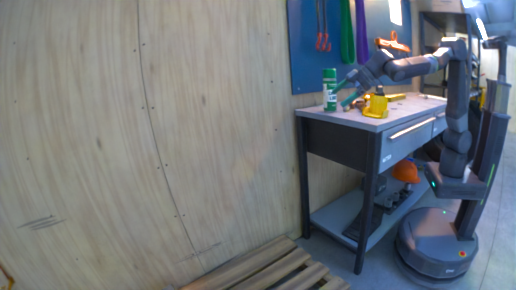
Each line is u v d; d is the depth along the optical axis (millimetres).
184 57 723
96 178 622
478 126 1871
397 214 1449
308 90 1182
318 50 1062
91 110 538
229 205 1106
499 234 1301
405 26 1648
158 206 849
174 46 677
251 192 1175
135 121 682
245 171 1108
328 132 1088
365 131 916
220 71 848
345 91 1404
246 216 1202
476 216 966
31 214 398
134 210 773
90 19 389
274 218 1351
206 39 750
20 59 203
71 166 530
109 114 597
